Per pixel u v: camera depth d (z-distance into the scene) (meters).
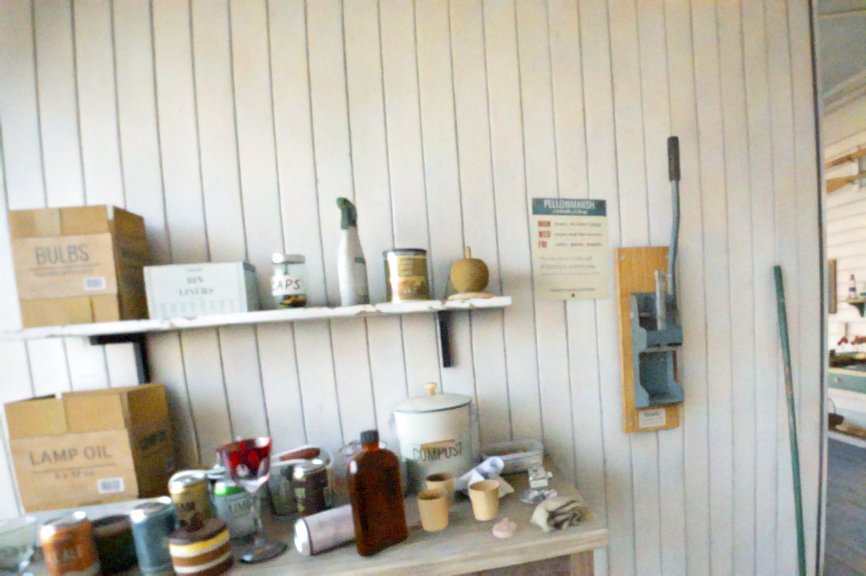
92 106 0.947
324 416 1.142
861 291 3.540
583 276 1.275
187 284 0.920
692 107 1.313
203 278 0.929
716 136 1.340
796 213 1.435
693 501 1.435
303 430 1.133
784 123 1.396
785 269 1.442
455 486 0.993
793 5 1.368
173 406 1.051
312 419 1.136
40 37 0.903
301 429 1.132
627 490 1.373
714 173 1.349
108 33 0.939
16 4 0.883
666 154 1.306
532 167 1.215
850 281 3.496
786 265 1.442
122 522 0.723
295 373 1.117
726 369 1.419
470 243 1.194
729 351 1.416
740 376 1.436
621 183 1.280
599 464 1.342
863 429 3.412
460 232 1.185
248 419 1.098
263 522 0.912
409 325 1.175
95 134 0.955
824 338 1.499
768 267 1.426
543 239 1.238
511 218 1.214
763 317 1.438
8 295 0.938
